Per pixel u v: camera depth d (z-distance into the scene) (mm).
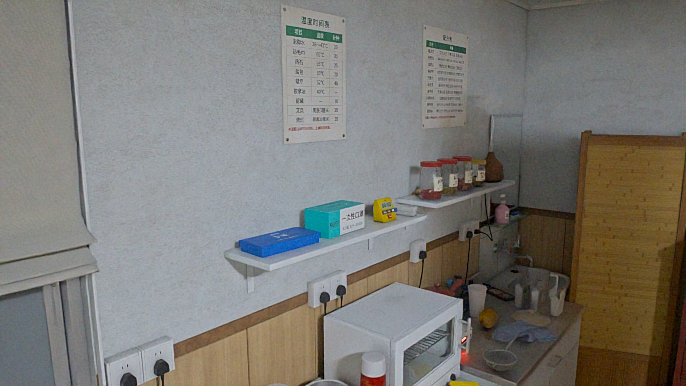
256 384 1542
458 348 1820
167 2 1188
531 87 2968
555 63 2859
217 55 1313
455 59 2295
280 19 1467
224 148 1363
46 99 979
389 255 2049
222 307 1414
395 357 1485
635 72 2597
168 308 1279
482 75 2539
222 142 1355
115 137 1127
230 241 1412
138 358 1191
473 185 2332
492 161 2436
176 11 1209
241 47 1370
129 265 1185
